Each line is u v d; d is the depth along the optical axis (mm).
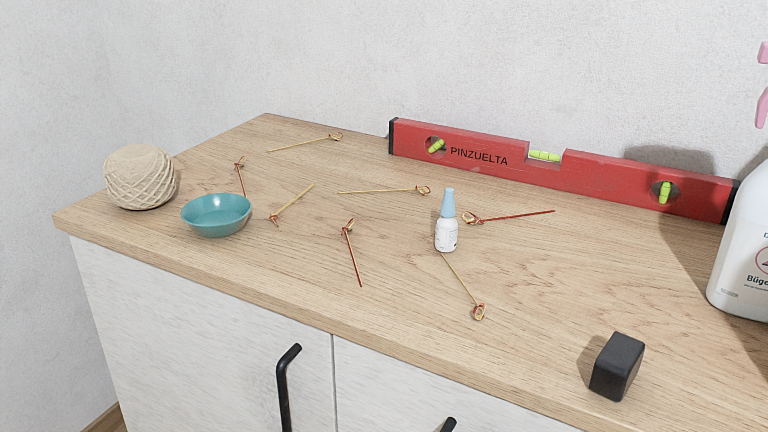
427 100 878
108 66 1186
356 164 847
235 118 1084
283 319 601
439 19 815
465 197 760
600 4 710
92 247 721
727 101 690
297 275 609
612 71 736
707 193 693
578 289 590
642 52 711
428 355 512
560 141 807
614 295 582
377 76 901
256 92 1032
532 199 756
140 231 683
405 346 521
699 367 496
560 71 767
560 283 599
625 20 704
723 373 491
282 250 650
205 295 649
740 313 550
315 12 905
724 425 444
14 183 1074
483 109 841
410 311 559
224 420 750
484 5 777
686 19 674
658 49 701
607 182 743
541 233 684
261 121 995
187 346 715
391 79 892
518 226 697
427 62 851
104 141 1219
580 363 500
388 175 816
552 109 793
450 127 832
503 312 558
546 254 645
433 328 538
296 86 984
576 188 766
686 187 701
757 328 540
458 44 817
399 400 569
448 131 818
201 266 622
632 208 737
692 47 683
